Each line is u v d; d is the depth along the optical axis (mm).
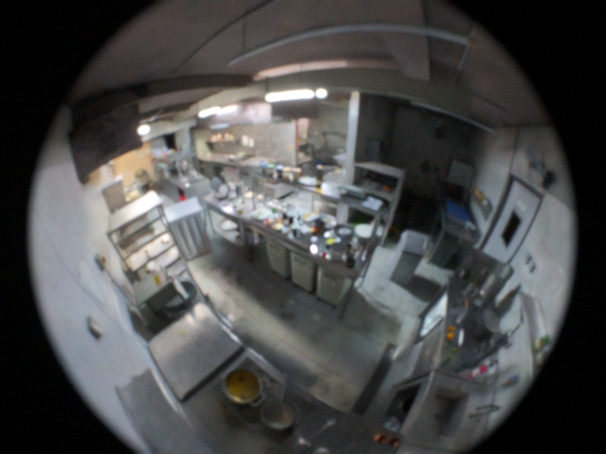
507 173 1276
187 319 1120
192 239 2699
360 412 1133
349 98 4585
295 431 592
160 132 4023
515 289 777
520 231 958
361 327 2005
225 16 422
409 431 479
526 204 870
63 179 395
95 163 811
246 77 2006
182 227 2487
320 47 1063
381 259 3002
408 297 2322
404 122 4449
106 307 616
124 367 407
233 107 3571
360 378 1468
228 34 665
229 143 5733
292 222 2211
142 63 559
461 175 3014
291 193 5092
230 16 436
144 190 5319
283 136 4305
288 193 5090
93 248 788
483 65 370
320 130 6410
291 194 5037
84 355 185
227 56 1105
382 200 4269
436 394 760
